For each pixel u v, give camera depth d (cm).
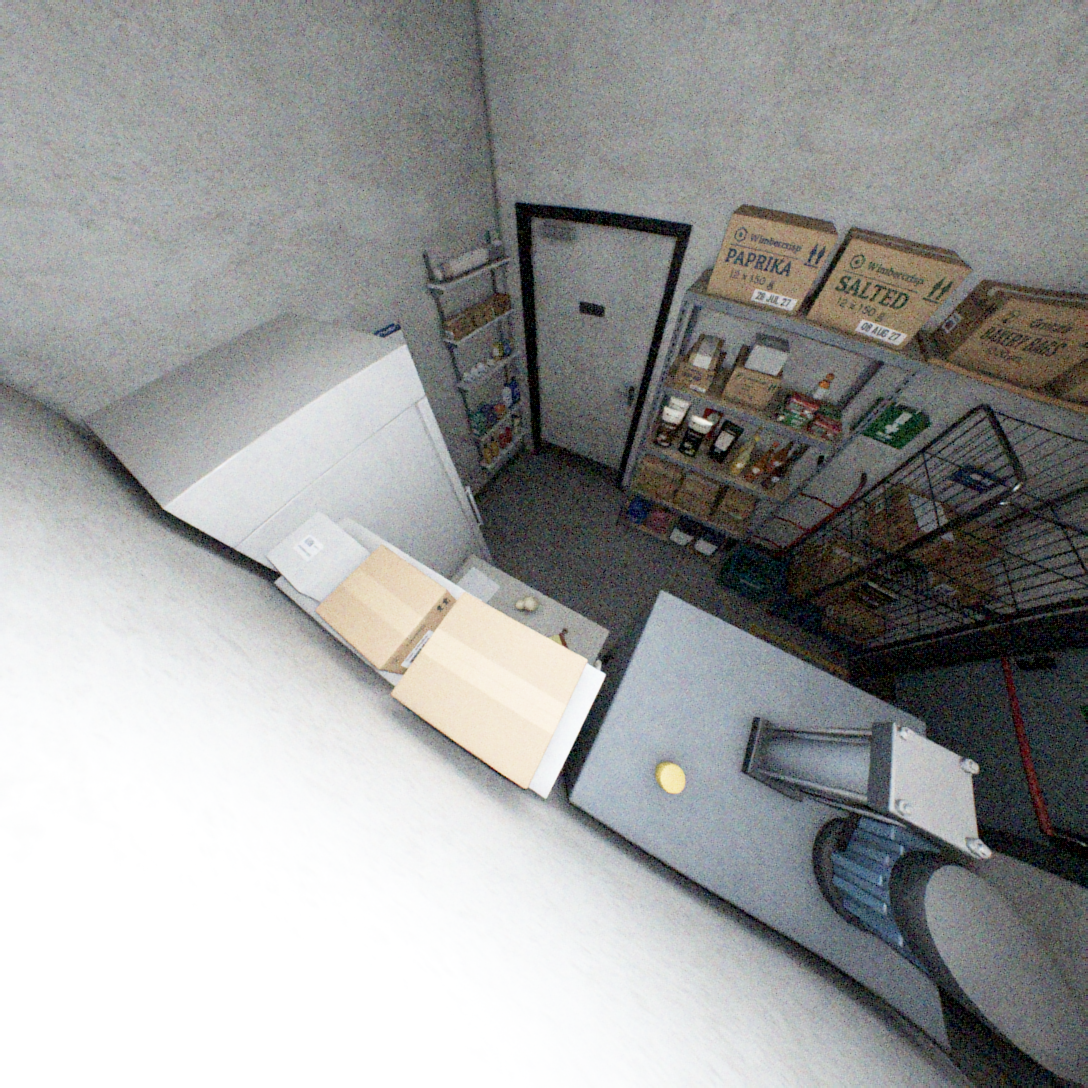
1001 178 81.0
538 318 216.8
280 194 88.3
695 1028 18.9
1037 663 118.2
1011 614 123.0
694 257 141.0
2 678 12.7
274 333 88.9
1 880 8.4
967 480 142.9
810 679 65.2
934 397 129.7
